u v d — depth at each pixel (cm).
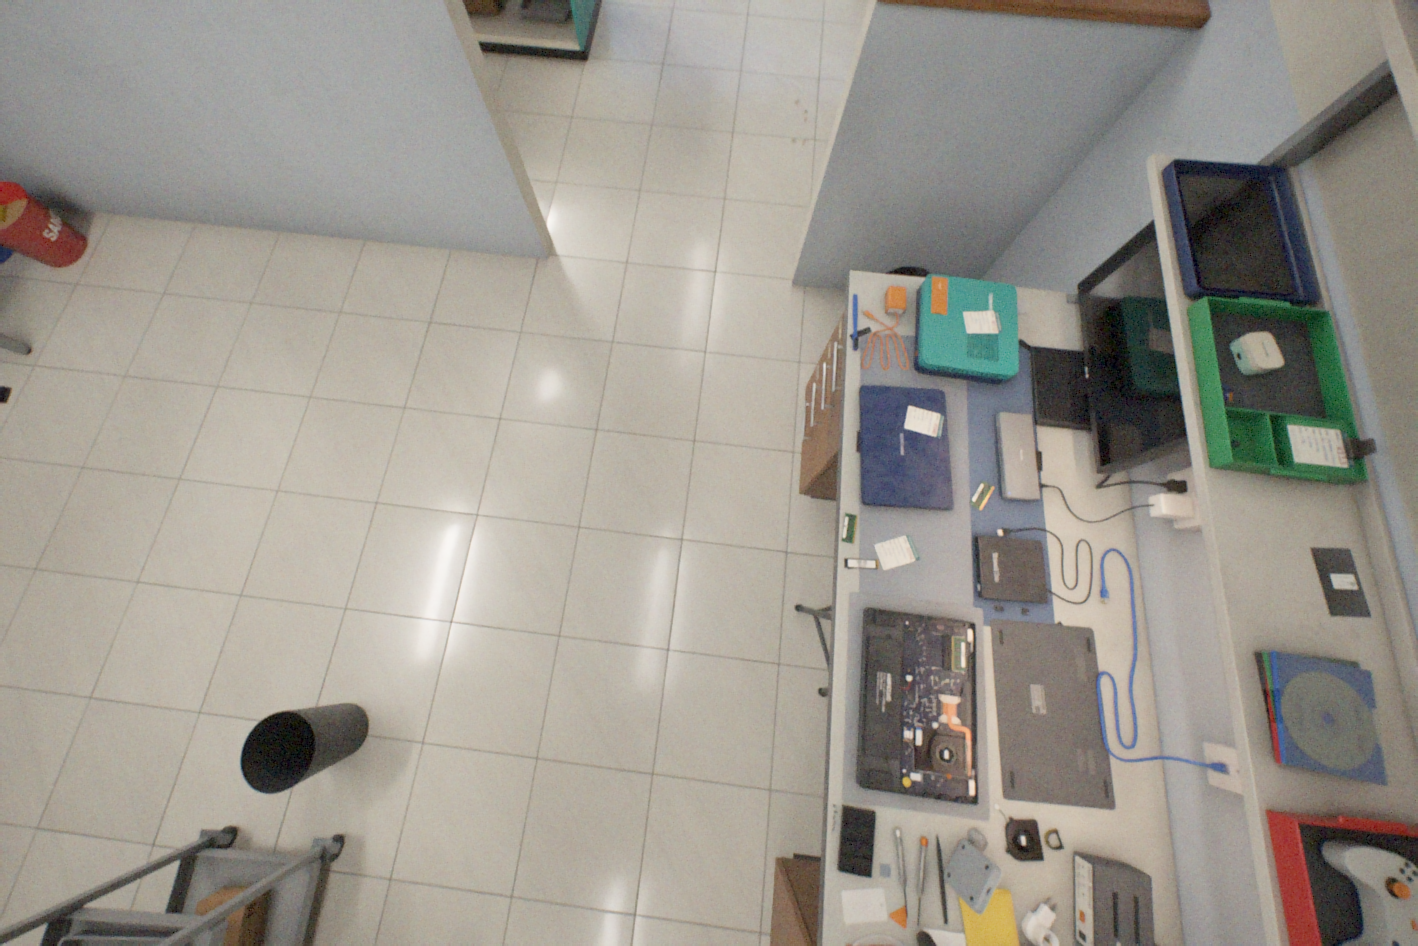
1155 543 117.1
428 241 232.7
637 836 172.3
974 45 130.9
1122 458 110.0
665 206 243.1
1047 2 119.3
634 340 223.5
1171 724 108.3
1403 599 74.3
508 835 172.4
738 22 276.2
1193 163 96.3
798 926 128.5
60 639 189.5
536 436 211.4
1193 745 103.2
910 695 111.1
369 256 235.4
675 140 254.0
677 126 256.5
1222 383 85.4
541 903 167.1
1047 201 172.9
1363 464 78.5
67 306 228.2
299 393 216.6
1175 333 89.9
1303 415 84.1
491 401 215.6
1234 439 83.0
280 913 156.1
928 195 176.4
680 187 246.1
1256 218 93.9
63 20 153.4
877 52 135.1
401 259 235.0
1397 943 62.0
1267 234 92.9
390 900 167.4
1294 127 97.5
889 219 188.5
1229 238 92.7
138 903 167.1
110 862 170.2
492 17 263.6
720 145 253.2
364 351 222.0
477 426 212.6
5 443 210.5
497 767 178.0
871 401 129.6
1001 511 123.7
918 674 112.4
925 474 124.4
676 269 233.5
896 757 107.6
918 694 111.3
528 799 175.3
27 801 175.1
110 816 173.9
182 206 229.8
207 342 223.2
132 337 223.9
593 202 243.7
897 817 106.0
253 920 151.8
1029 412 130.7
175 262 234.5
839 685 113.0
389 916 166.2
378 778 177.1
